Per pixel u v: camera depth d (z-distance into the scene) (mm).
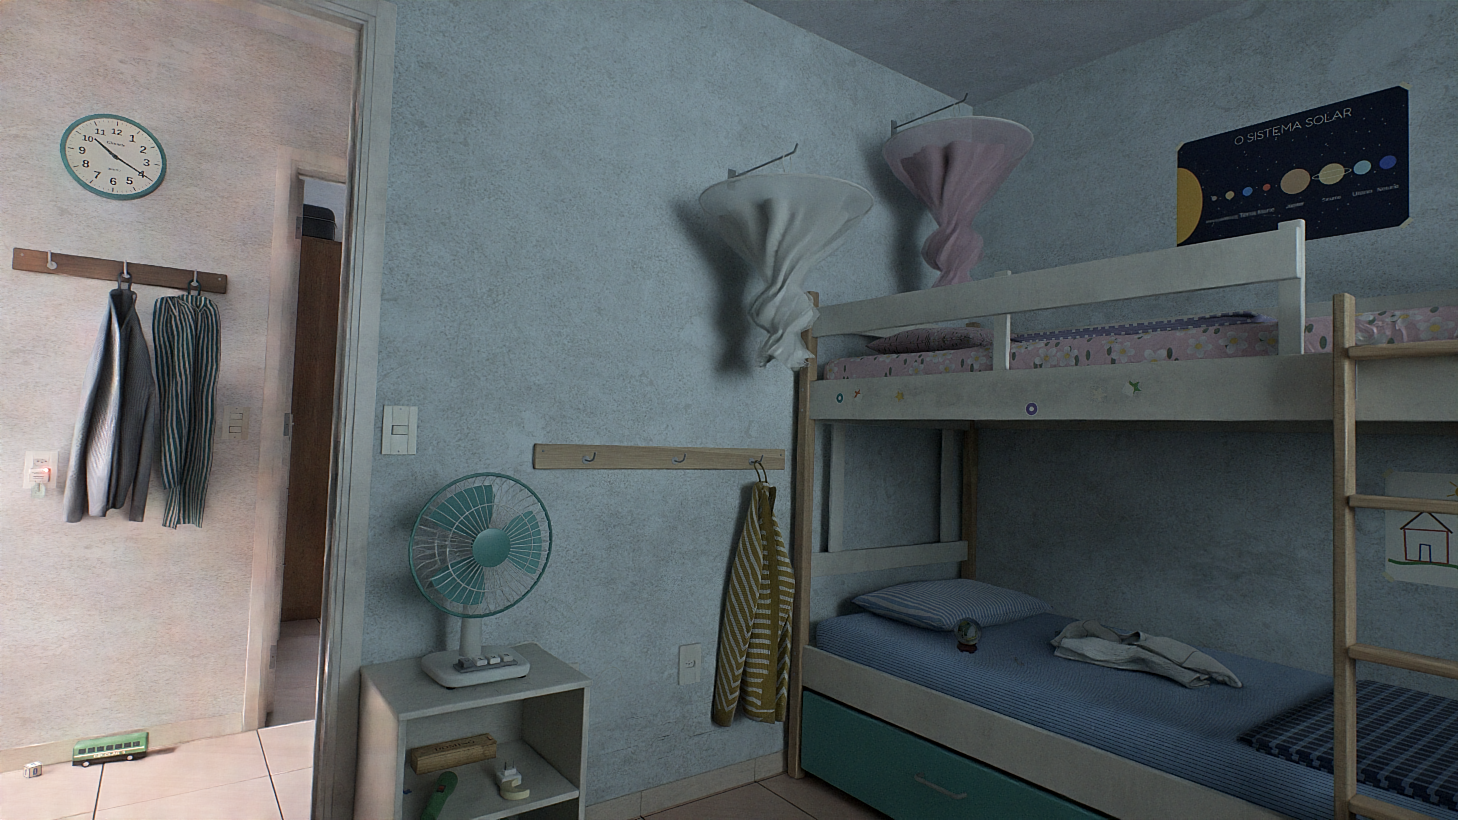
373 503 1840
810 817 2277
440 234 1945
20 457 2426
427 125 1930
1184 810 1588
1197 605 2473
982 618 2426
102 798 2249
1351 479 1368
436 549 1751
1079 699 1842
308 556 4367
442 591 1708
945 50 2820
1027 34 2691
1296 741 1545
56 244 2486
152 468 2625
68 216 2505
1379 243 2148
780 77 2636
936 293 2178
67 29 2511
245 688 2765
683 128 2393
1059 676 2011
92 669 2522
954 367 2156
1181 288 1648
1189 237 2552
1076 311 2858
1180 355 1677
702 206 2308
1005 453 3067
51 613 2464
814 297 2606
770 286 2237
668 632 2330
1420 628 2035
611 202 2238
